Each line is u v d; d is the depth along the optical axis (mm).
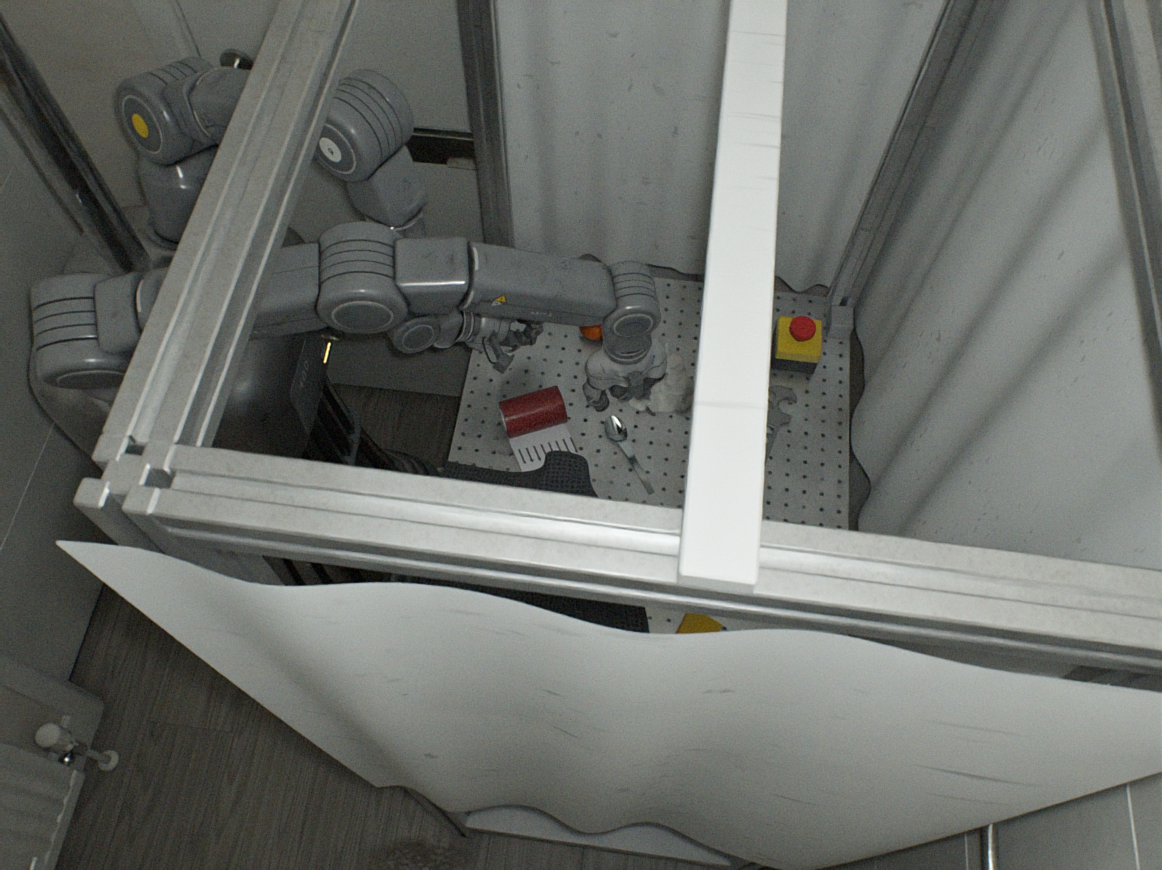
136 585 514
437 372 2363
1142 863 837
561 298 1071
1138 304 686
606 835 1766
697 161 1398
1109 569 460
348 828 1988
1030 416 843
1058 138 878
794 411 1510
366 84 1059
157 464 482
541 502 474
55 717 1938
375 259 1005
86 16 1515
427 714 717
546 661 530
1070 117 857
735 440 473
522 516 472
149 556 465
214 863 1955
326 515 470
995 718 505
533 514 471
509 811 1784
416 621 506
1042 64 923
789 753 684
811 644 460
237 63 1552
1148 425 675
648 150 1406
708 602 477
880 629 472
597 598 488
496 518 479
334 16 636
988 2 1054
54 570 2016
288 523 468
